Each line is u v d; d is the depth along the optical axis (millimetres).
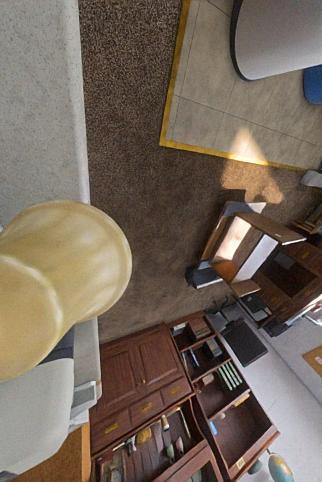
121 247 91
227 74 760
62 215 80
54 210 82
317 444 1867
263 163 1208
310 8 460
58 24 77
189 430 1760
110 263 83
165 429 1505
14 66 79
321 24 462
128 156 811
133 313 1842
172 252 1436
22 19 72
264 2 547
